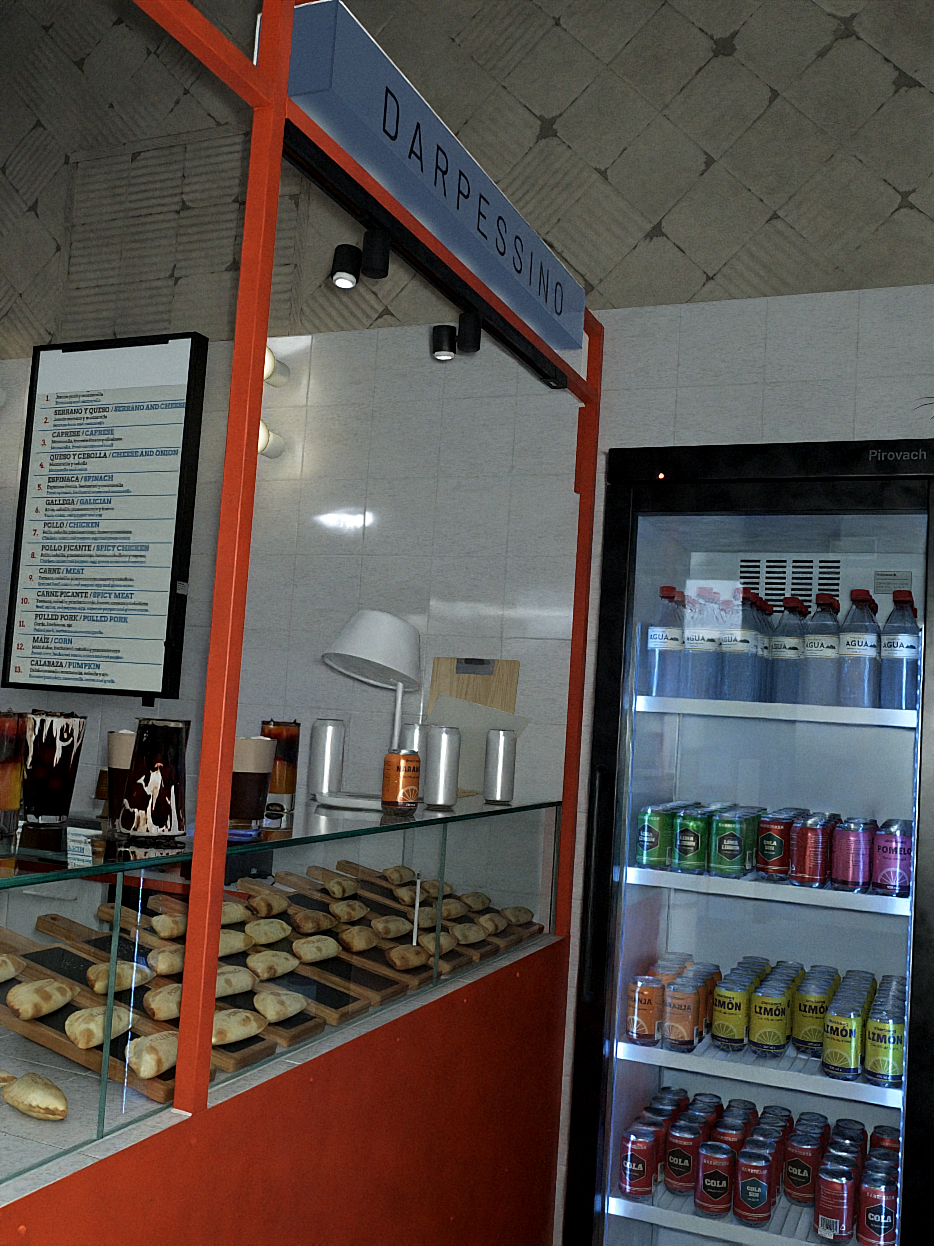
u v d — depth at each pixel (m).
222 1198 1.411
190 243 3.273
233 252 3.215
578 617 2.694
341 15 1.477
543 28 2.901
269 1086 1.502
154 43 3.403
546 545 2.774
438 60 3.013
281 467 3.090
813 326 2.574
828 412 2.544
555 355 2.448
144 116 3.388
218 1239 1.406
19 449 3.463
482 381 2.881
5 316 3.531
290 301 3.124
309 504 3.045
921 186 2.505
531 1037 2.430
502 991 2.266
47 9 3.586
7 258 3.548
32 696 3.353
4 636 3.416
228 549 1.409
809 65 2.626
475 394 2.885
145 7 1.254
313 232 3.113
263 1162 1.494
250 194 1.448
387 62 1.595
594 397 2.708
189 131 3.319
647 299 2.729
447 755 2.261
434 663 2.853
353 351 3.036
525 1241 2.434
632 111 2.785
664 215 2.735
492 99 2.939
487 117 2.939
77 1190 1.175
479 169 1.899
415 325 2.971
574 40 2.865
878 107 2.560
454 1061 2.058
